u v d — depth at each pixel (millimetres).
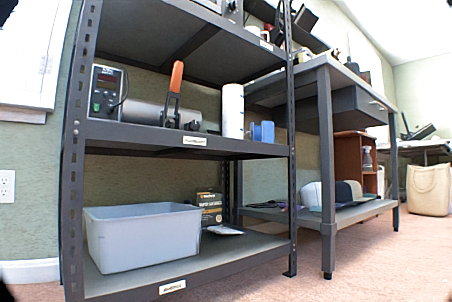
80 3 848
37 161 742
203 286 780
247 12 1495
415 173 2042
